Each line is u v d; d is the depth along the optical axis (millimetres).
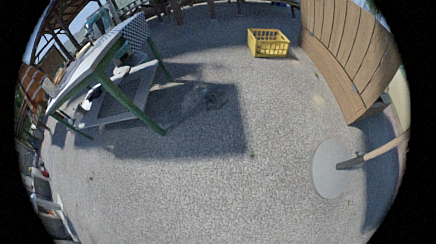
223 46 1362
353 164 372
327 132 738
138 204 703
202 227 605
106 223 596
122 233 565
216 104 963
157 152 881
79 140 1090
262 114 902
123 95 504
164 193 736
